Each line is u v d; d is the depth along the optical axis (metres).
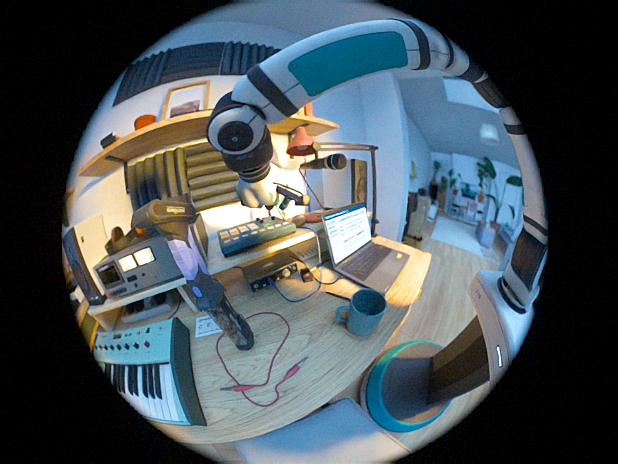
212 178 0.478
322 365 0.215
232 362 0.212
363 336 0.263
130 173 0.237
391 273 0.439
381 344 0.235
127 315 0.184
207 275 0.190
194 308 0.326
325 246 0.702
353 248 0.578
